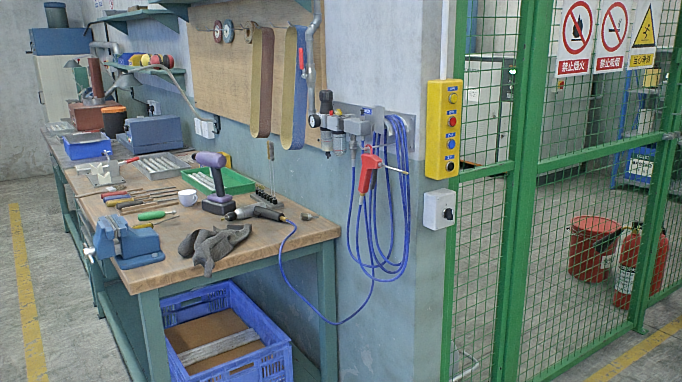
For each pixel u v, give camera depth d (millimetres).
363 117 1417
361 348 1783
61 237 3899
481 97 5128
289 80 1716
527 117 1620
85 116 3540
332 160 1712
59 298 2986
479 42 6231
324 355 1897
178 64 2953
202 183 2191
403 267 1402
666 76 4284
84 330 2654
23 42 5301
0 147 5407
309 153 1836
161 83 3340
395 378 1636
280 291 2303
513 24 5782
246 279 2658
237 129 2374
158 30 3168
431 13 1250
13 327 2696
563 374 2238
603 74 5029
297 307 2178
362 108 1505
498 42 5998
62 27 5127
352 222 1678
